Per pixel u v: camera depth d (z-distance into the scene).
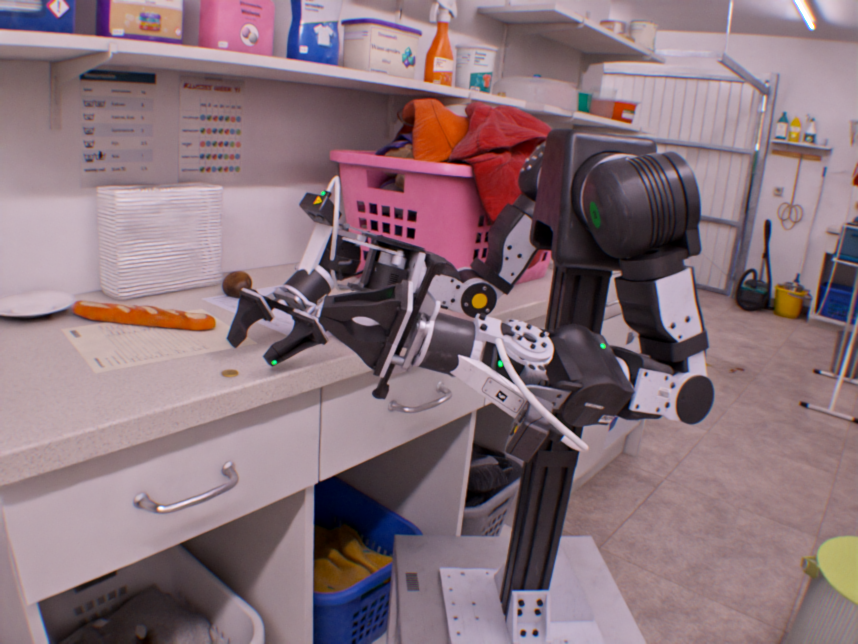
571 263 0.735
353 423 0.983
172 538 0.764
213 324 0.940
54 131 0.971
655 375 0.632
